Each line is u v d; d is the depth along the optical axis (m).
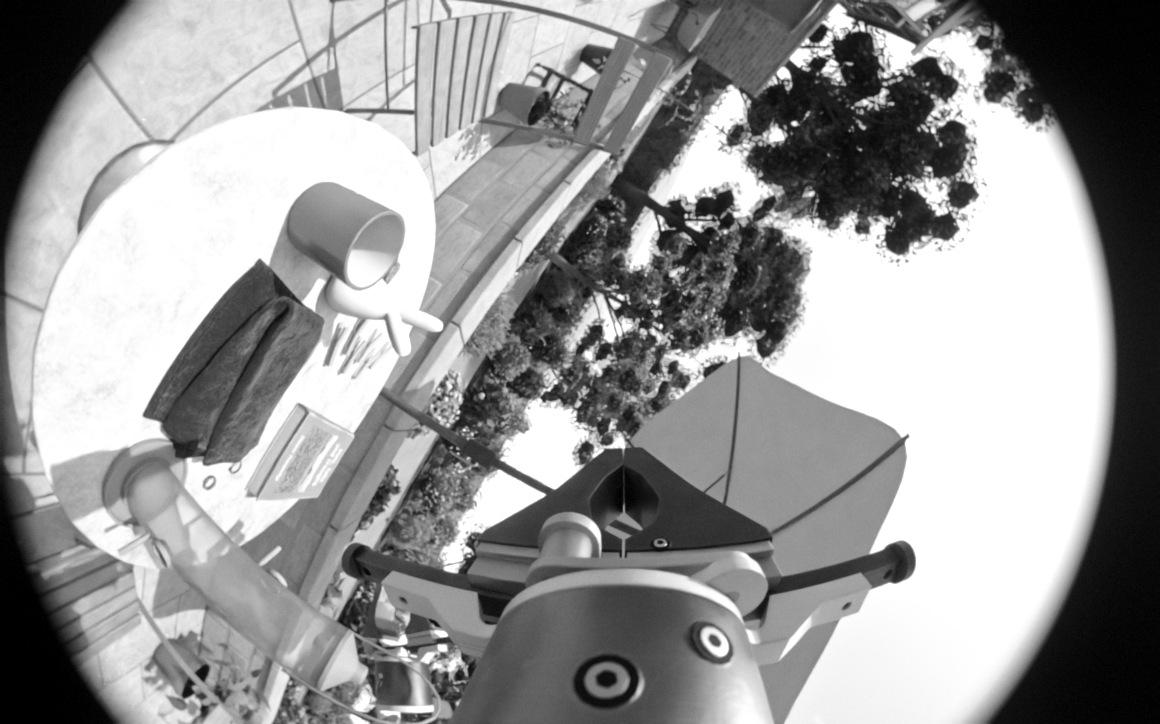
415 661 0.196
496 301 2.306
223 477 0.253
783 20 0.966
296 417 0.373
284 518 1.134
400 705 0.154
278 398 0.289
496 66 0.630
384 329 0.556
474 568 0.073
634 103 0.735
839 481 0.689
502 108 1.536
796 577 0.055
